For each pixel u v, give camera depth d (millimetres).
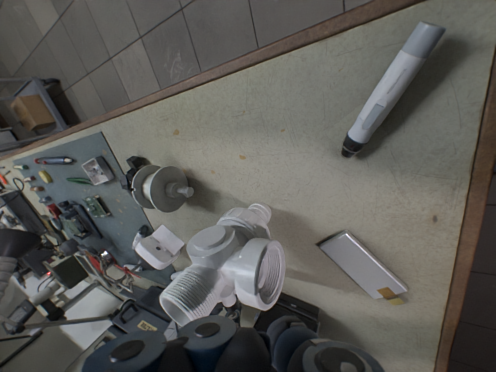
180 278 178
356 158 198
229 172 283
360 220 225
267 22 848
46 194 753
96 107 1688
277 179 252
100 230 653
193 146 293
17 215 935
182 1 970
